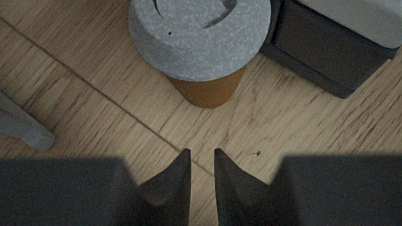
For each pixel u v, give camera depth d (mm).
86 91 301
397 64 282
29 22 324
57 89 304
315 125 275
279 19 234
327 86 267
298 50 248
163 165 278
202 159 276
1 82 310
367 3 171
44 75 308
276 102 283
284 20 227
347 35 204
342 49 216
